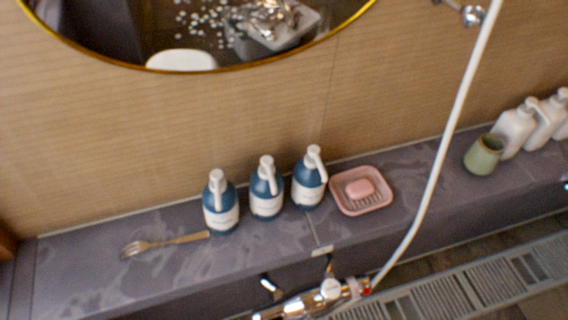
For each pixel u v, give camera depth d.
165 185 0.914
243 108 0.808
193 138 0.827
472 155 1.019
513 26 0.884
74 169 0.786
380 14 0.738
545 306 1.313
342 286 0.951
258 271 0.905
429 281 1.357
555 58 1.033
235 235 0.920
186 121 0.785
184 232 0.921
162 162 0.852
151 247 0.895
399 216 0.965
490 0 0.801
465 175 1.050
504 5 0.825
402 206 0.983
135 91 0.692
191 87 0.725
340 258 1.179
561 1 0.872
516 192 1.060
